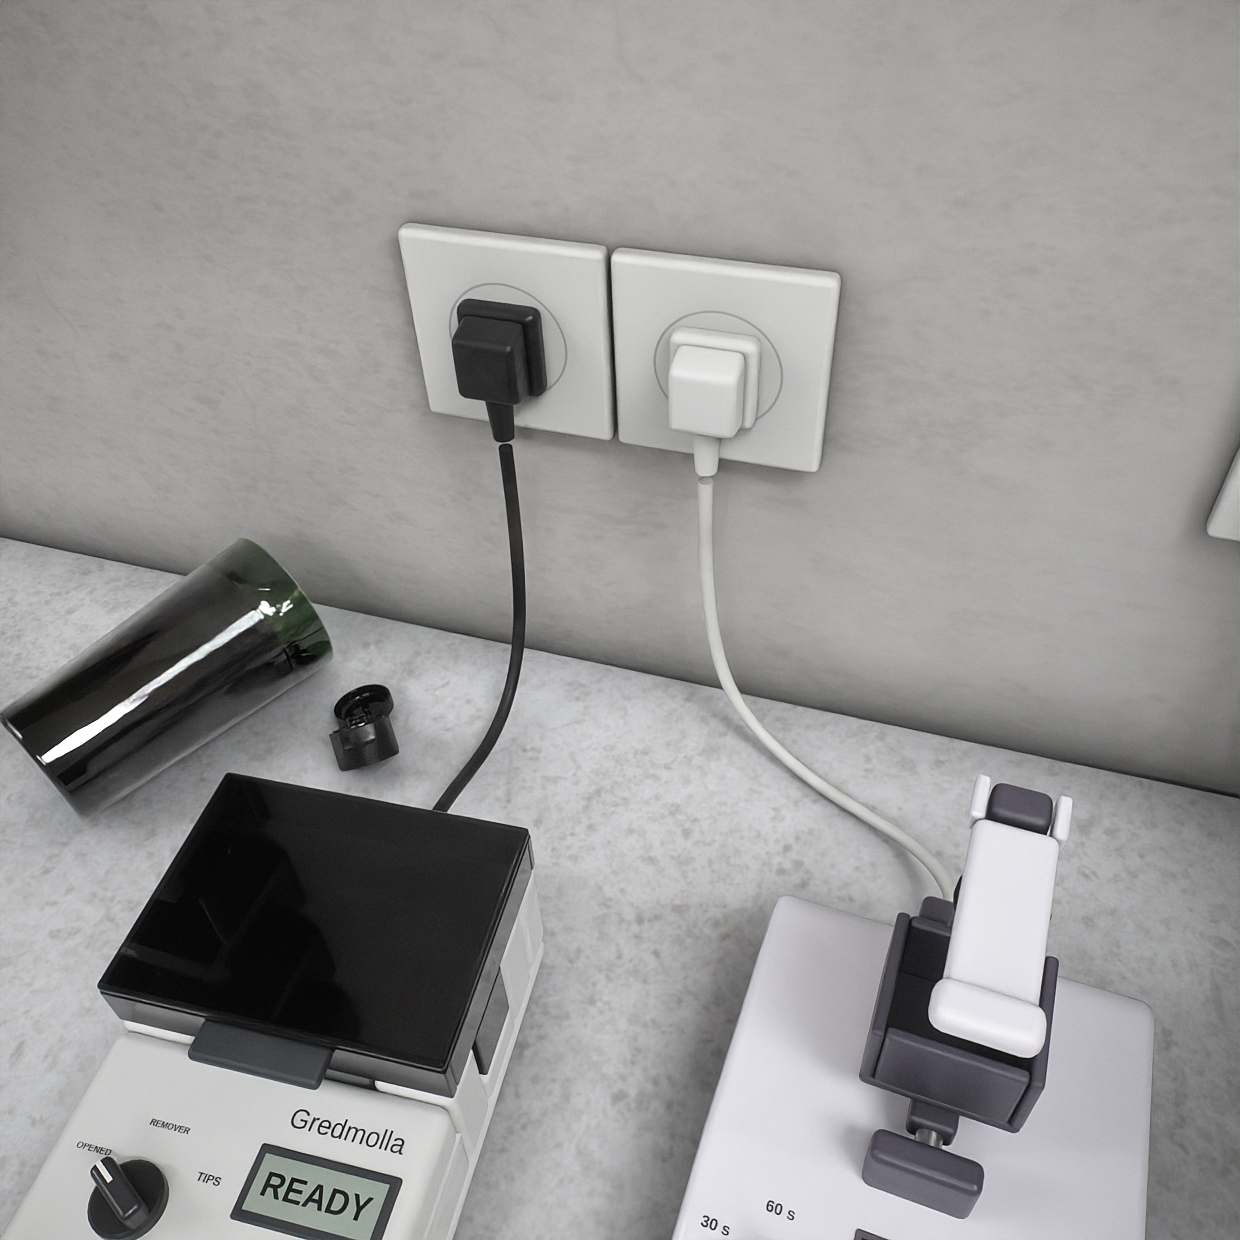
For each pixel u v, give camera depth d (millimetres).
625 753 524
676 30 354
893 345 405
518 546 498
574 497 504
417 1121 344
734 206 388
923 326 396
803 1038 366
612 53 365
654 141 380
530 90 382
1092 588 451
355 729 501
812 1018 371
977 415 414
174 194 457
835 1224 330
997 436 417
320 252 455
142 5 404
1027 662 489
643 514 499
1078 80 329
